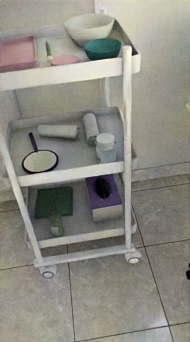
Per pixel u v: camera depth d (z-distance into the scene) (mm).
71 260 1219
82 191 1386
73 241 1182
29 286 1249
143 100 1356
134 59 757
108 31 901
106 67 761
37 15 1086
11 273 1299
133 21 1141
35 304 1191
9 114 1316
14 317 1160
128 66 746
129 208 1075
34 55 891
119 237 1392
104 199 1235
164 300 1162
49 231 1233
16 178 933
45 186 1428
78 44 932
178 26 1173
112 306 1161
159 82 1311
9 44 988
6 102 1279
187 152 1581
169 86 1329
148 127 1451
